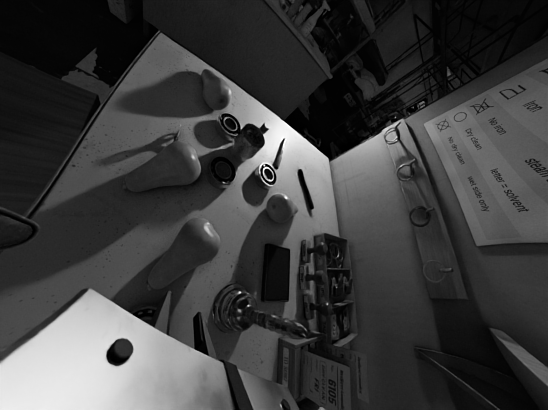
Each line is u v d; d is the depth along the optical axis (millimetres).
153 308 186
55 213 158
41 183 219
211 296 260
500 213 294
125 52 1033
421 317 365
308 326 386
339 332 447
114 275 183
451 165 384
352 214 607
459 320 307
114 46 988
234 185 357
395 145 512
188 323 225
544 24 1380
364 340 458
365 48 2927
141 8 1159
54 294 144
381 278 473
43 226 150
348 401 200
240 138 333
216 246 235
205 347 97
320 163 687
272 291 331
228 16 1097
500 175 305
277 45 1295
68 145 251
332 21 2834
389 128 499
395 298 427
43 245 147
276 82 1600
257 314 210
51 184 163
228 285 282
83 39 873
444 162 399
